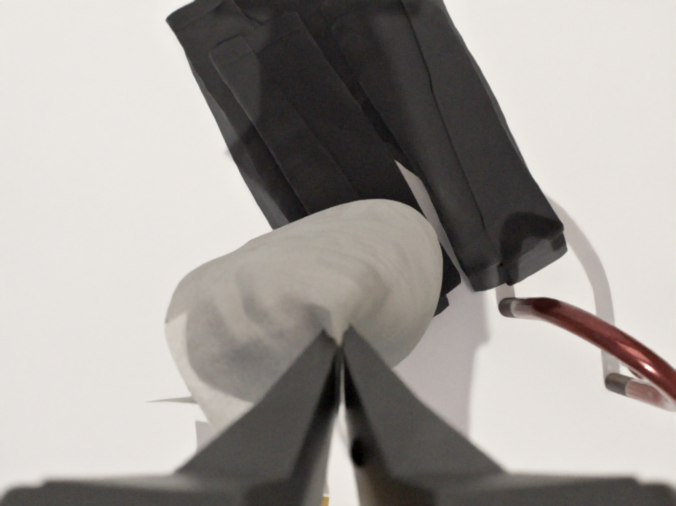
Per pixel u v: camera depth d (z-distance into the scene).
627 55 0.432
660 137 0.424
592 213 0.422
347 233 0.209
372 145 0.417
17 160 0.445
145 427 0.421
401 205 0.313
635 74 0.430
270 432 0.080
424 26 0.416
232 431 0.080
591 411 0.408
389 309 0.159
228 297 0.138
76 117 0.446
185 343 0.142
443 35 0.416
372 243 0.197
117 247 0.434
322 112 0.421
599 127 0.427
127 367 0.426
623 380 0.380
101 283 0.432
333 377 0.108
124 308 0.430
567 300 0.417
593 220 0.421
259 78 0.423
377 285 0.150
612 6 0.436
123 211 0.437
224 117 0.433
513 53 0.435
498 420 0.411
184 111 0.442
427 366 0.417
